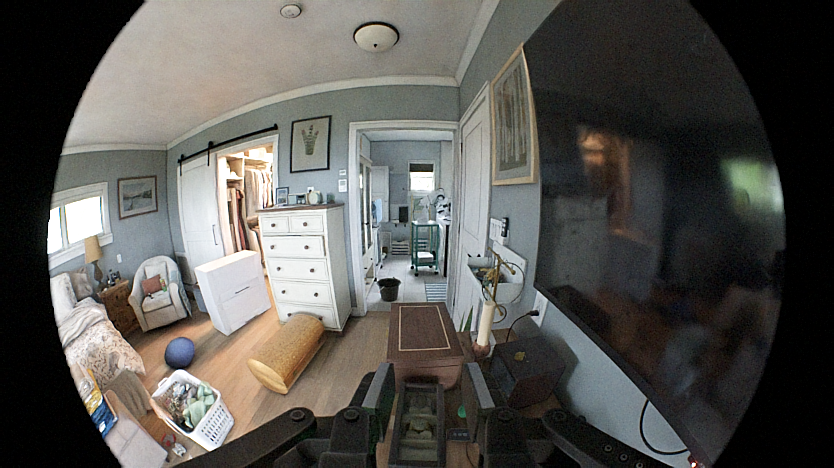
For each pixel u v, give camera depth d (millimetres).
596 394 305
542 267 386
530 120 603
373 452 53
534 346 467
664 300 116
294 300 1781
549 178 334
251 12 435
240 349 1469
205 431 480
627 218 172
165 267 1546
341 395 1242
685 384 59
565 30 158
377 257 3516
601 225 220
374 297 2777
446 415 423
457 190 1960
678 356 82
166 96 675
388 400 79
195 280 2157
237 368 1237
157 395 429
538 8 341
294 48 953
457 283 2072
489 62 897
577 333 430
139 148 1030
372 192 4408
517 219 823
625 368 154
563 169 288
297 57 1079
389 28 896
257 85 1300
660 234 125
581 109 208
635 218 159
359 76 1581
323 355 1636
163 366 829
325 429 51
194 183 1791
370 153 4385
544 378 380
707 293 62
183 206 1860
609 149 180
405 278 3440
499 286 758
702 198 66
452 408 444
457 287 2066
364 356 1683
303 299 1774
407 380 478
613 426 214
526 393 387
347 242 2098
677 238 102
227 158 2242
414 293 2920
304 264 1683
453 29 922
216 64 735
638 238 157
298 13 589
